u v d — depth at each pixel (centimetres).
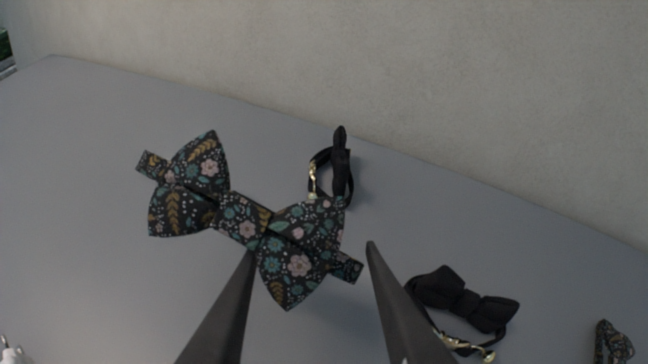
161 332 17.8
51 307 16.0
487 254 28.0
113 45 56.3
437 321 21.9
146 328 17.7
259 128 40.3
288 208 12.8
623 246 31.1
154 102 43.1
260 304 21.3
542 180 37.6
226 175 12.5
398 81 38.6
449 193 34.9
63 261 19.5
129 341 16.5
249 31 42.2
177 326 18.5
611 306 22.9
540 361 18.8
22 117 35.8
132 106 41.5
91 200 25.6
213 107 43.5
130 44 53.8
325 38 38.7
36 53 79.6
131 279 20.4
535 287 25.0
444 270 19.6
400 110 41.1
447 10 30.4
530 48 28.6
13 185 24.0
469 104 36.3
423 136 42.0
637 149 27.4
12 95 42.4
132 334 17.0
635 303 23.0
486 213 33.0
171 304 19.7
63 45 66.2
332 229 12.9
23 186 24.4
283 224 12.3
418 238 28.7
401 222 30.2
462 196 34.8
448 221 31.1
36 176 26.2
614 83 25.1
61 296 17.1
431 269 25.9
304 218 12.5
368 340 20.2
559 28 25.4
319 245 12.6
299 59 42.2
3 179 24.2
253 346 18.6
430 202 33.2
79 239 21.8
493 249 28.6
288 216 12.5
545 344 20.0
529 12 26.1
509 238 30.2
